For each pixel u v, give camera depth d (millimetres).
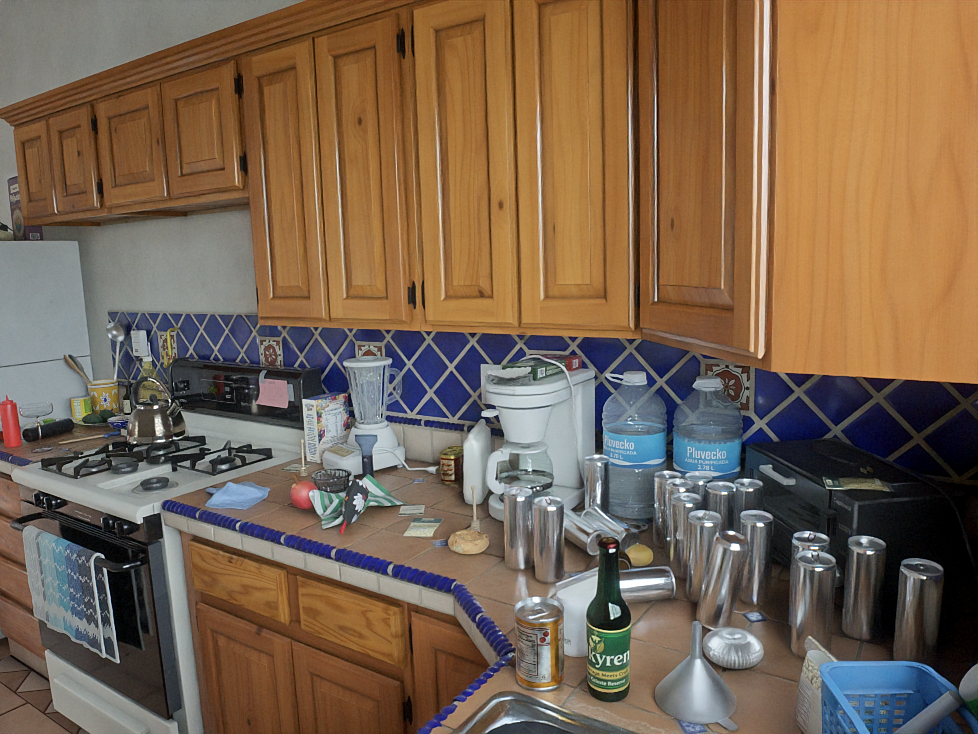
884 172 891
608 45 1373
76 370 3119
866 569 1088
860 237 917
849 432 1535
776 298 986
